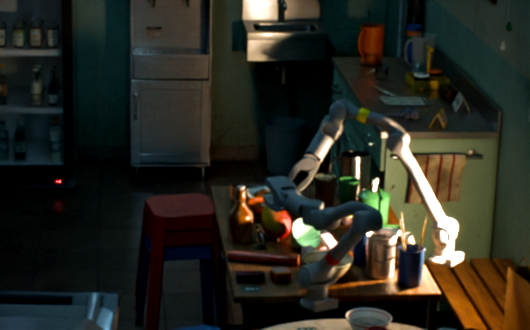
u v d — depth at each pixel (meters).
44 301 3.716
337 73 7.188
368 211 4.233
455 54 6.816
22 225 7.453
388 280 4.763
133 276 6.801
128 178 8.273
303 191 5.637
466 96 6.534
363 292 4.655
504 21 5.960
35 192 7.983
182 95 8.098
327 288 4.524
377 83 6.788
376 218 4.224
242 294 4.613
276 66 8.498
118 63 8.414
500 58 6.024
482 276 5.658
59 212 7.666
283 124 8.515
